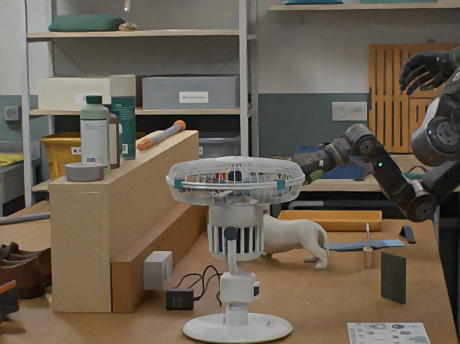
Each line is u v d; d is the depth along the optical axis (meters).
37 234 3.567
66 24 5.175
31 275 2.725
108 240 2.566
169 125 5.572
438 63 2.871
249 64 5.491
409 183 3.198
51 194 2.570
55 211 2.573
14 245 2.898
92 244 2.572
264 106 5.505
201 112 5.094
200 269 3.028
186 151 3.547
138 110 5.128
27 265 2.723
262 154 5.532
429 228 3.573
